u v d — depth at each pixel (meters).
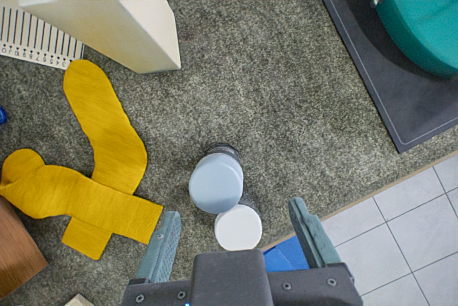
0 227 0.366
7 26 0.365
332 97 0.361
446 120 0.355
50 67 0.373
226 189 0.210
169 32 0.309
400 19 0.303
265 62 0.358
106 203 0.381
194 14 0.353
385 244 1.212
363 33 0.344
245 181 0.384
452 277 1.220
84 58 0.369
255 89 0.364
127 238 0.406
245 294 0.090
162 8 0.286
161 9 0.281
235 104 0.368
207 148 0.379
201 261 0.107
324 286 0.111
